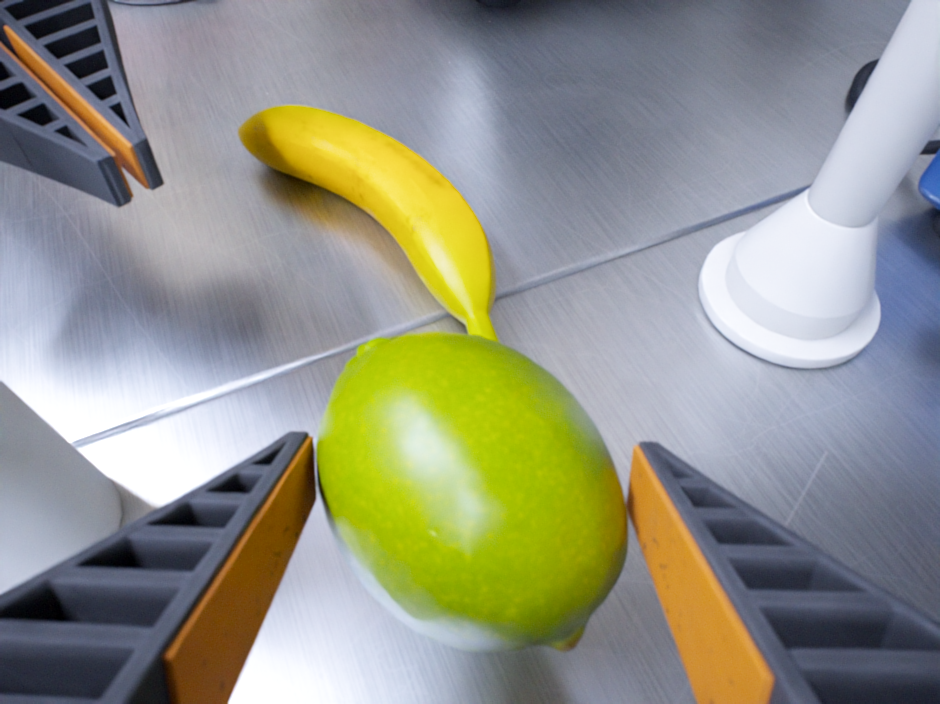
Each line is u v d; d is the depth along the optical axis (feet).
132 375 0.777
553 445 0.355
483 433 0.346
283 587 0.628
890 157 0.608
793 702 0.210
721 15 1.282
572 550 0.346
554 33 1.242
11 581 0.576
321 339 0.807
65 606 0.266
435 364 0.377
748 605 0.256
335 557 0.645
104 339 0.809
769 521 0.321
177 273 0.875
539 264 0.880
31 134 0.522
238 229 0.925
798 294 0.732
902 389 0.757
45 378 0.775
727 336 0.798
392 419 0.359
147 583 0.263
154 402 0.754
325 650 0.594
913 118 0.573
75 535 0.597
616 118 1.077
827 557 0.291
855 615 0.259
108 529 0.644
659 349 0.794
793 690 0.213
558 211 0.943
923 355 0.786
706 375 0.771
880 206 0.663
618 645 0.595
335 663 0.587
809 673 0.225
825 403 0.747
